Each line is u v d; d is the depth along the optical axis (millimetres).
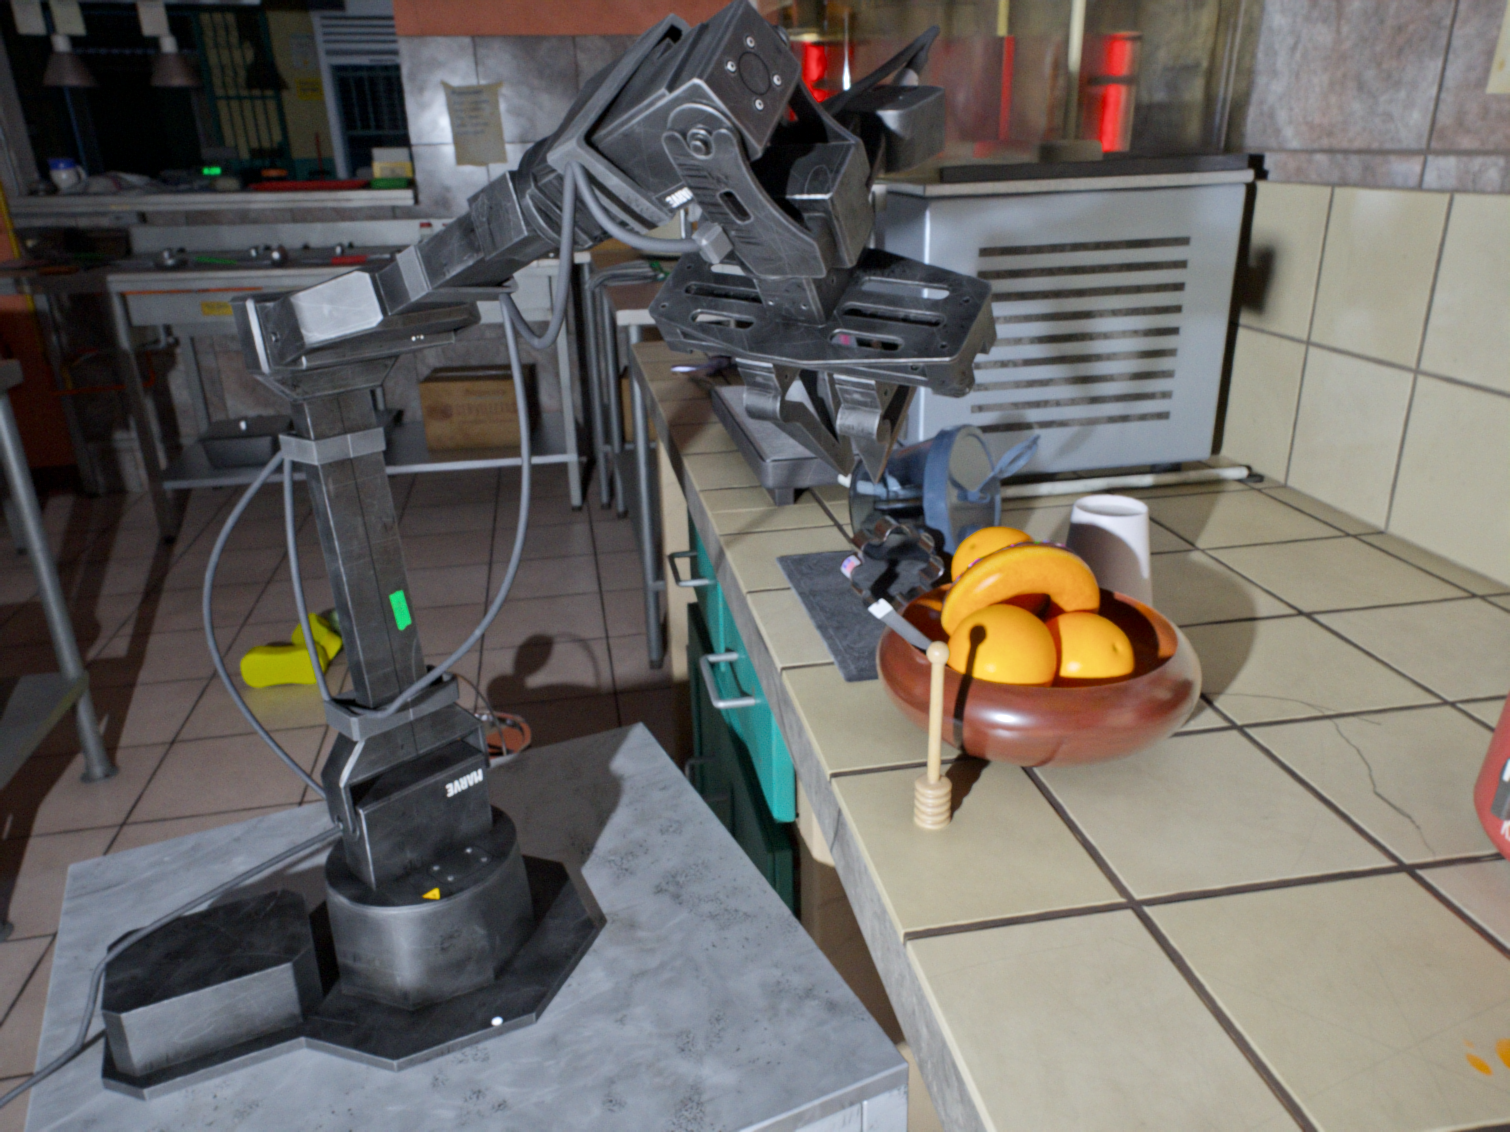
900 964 566
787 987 745
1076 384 1165
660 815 934
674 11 4173
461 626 3137
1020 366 1147
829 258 418
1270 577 969
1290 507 1138
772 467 1154
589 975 760
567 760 1019
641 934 797
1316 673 802
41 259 3936
